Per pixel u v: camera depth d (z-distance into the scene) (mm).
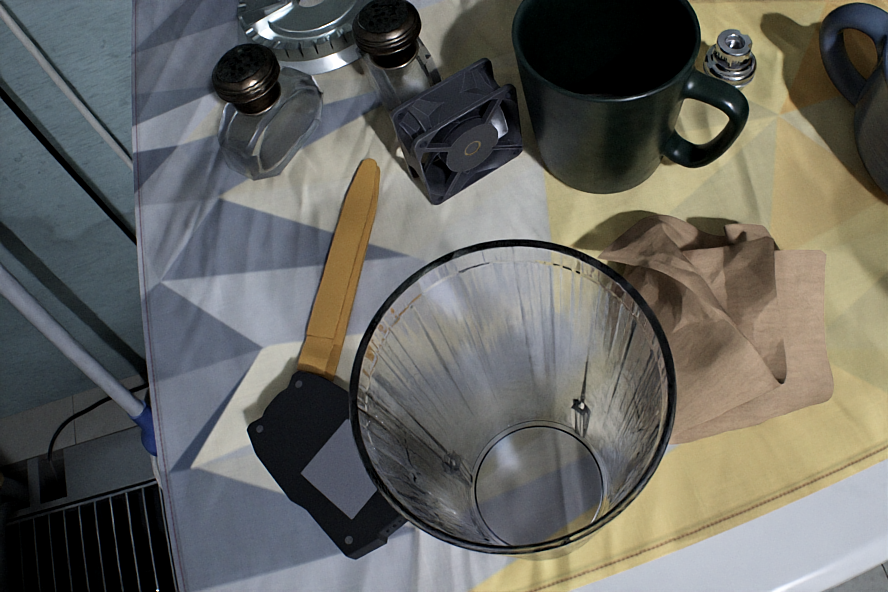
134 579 1334
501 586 314
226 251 409
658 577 311
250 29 466
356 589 318
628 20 385
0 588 1078
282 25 469
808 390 324
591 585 312
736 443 336
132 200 917
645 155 372
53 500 1190
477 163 403
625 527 322
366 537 310
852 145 409
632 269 361
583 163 374
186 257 409
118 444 1236
